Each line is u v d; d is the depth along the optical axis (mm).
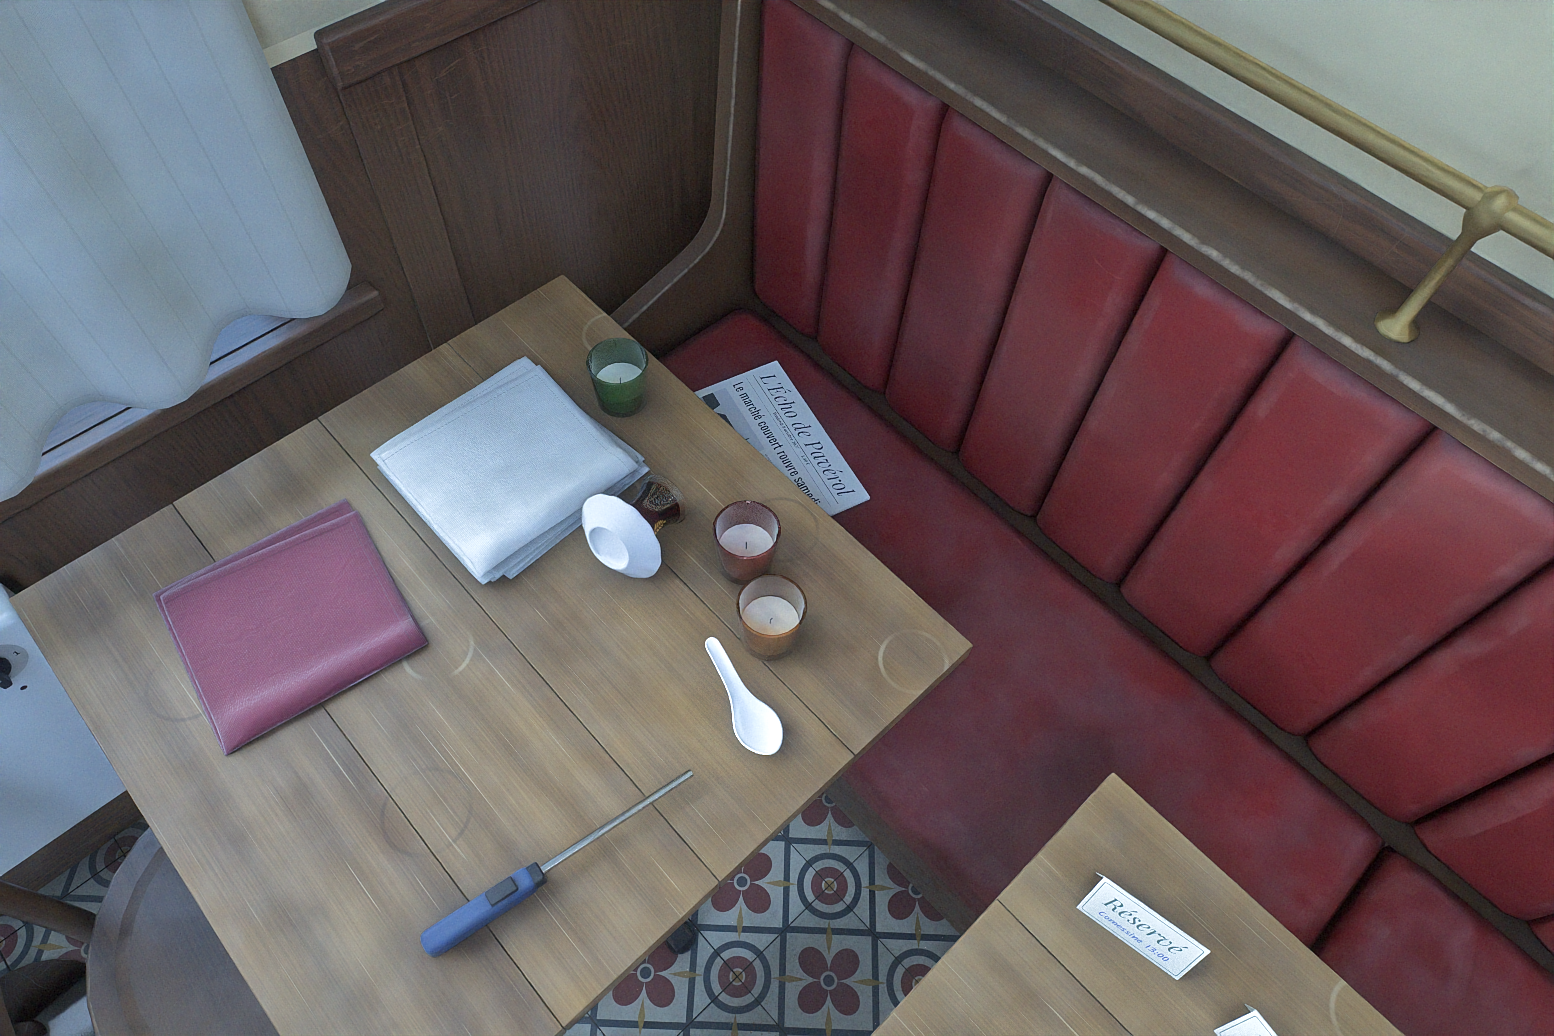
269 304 1146
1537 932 1207
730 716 1003
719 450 1170
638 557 1024
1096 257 1098
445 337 1436
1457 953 1192
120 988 1117
